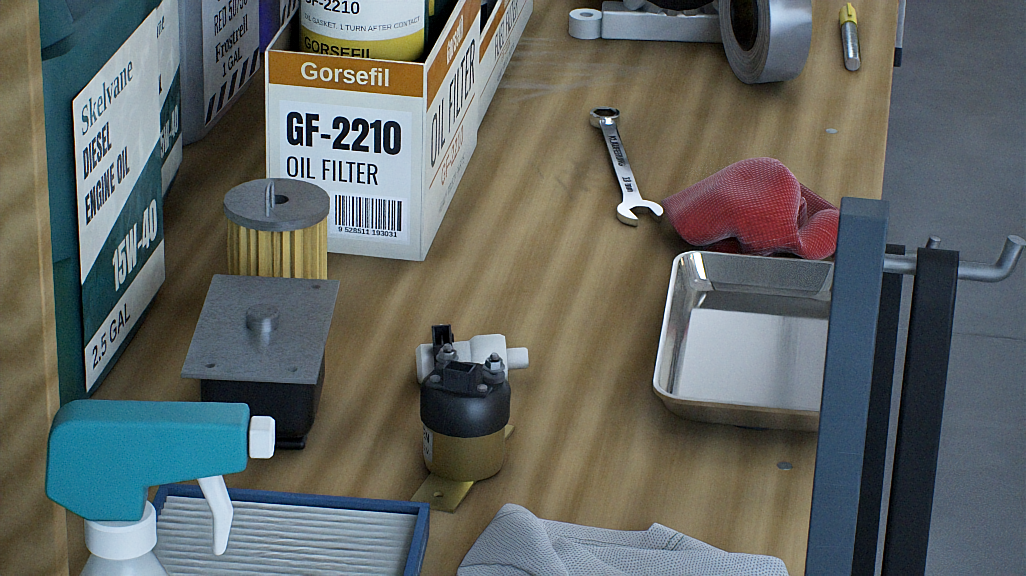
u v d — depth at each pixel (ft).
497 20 7.801
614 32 8.325
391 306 6.581
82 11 5.852
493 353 5.758
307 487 5.767
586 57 8.189
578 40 8.322
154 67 6.274
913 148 14.976
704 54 8.246
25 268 4.652
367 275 6.737
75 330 5.944
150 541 4.048
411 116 6.645
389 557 5.405
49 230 4.664
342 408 6.096
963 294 13.276
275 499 5.578
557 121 7.711
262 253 6.291
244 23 7.682
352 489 5.765
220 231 6.949
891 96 15.689
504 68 8.048
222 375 5.692
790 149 7.575
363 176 6.743
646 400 6.178
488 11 7.939
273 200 6.308
